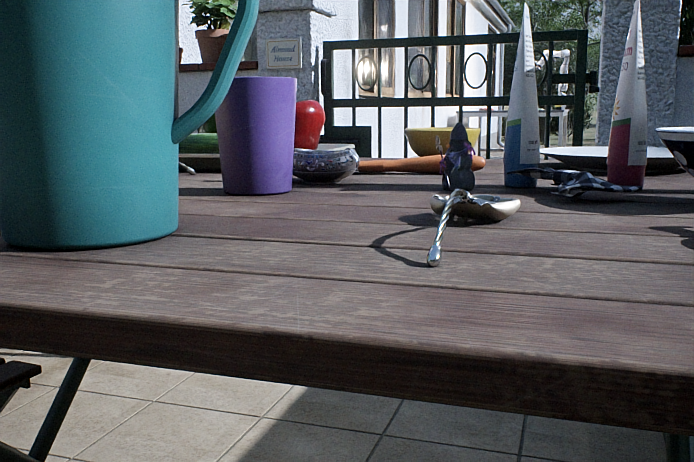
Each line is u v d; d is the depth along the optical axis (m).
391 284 0.291
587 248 0.354
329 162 0.659
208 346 0.237
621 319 0.234
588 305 0.252
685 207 0.496
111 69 0.346
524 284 0.284
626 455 1.593
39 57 0.335
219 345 0.236
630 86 0.577
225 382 2.047
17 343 0.265
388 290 0.275
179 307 0.254
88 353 0.255
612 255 0.337
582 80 2.063
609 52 1.989
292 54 2.292
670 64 1.944
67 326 0.256
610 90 2.006
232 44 0.379
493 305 0.253
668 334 0.219
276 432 1.725
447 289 0.276
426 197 0.566
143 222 0.374
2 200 0.364
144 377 2.091
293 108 0.594
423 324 0.231
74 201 0.352
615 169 0.599
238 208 0.513
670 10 1.921
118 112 0.352
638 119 0.582
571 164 0.799
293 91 0.589
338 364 0.222
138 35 0.353
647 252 0.343
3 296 0.272
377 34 5.410
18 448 1.658
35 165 0.348
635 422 0.195
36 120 0.342
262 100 0.567
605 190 0.520
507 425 1.750
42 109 0.341
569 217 0.456
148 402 1.910
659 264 0.317
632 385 0.194
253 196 0.584
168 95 0.380
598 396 0.197
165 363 0.244
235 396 1.945
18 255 0.355
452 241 0.376
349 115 4.787
